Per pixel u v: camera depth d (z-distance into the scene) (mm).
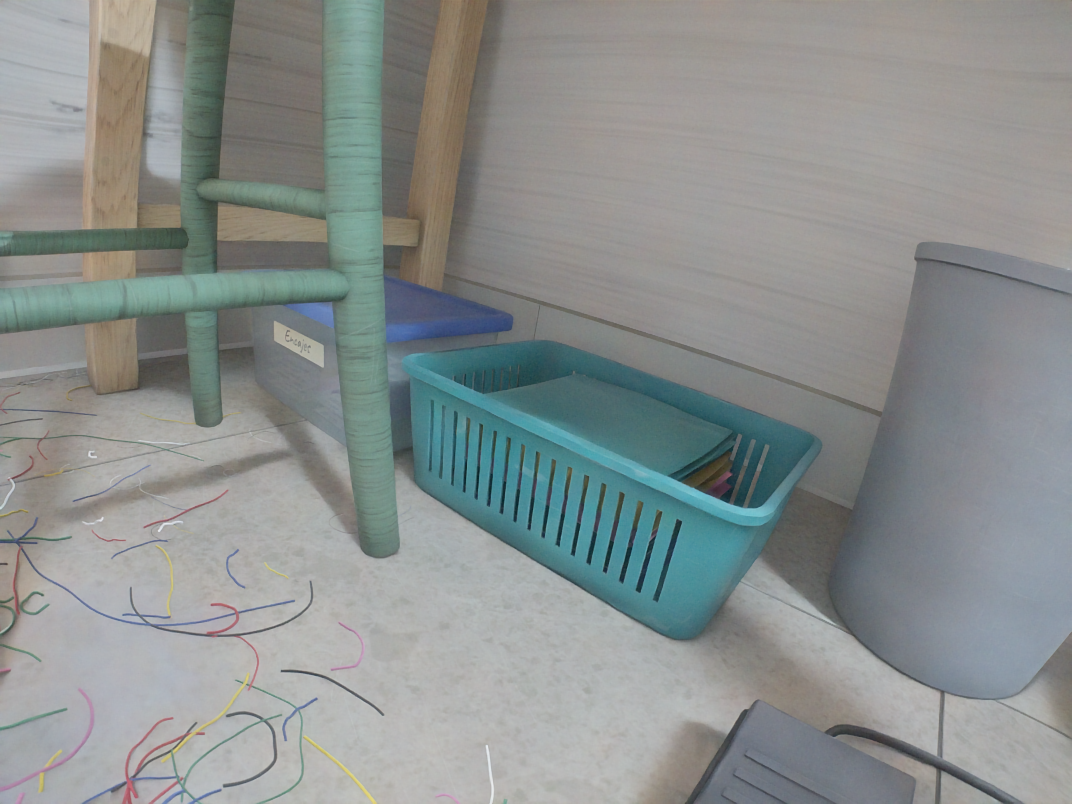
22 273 486
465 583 362
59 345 539
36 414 439
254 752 212
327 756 219
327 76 260
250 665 259
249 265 715
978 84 427
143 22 410
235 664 256
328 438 526
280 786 200
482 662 298
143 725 206
